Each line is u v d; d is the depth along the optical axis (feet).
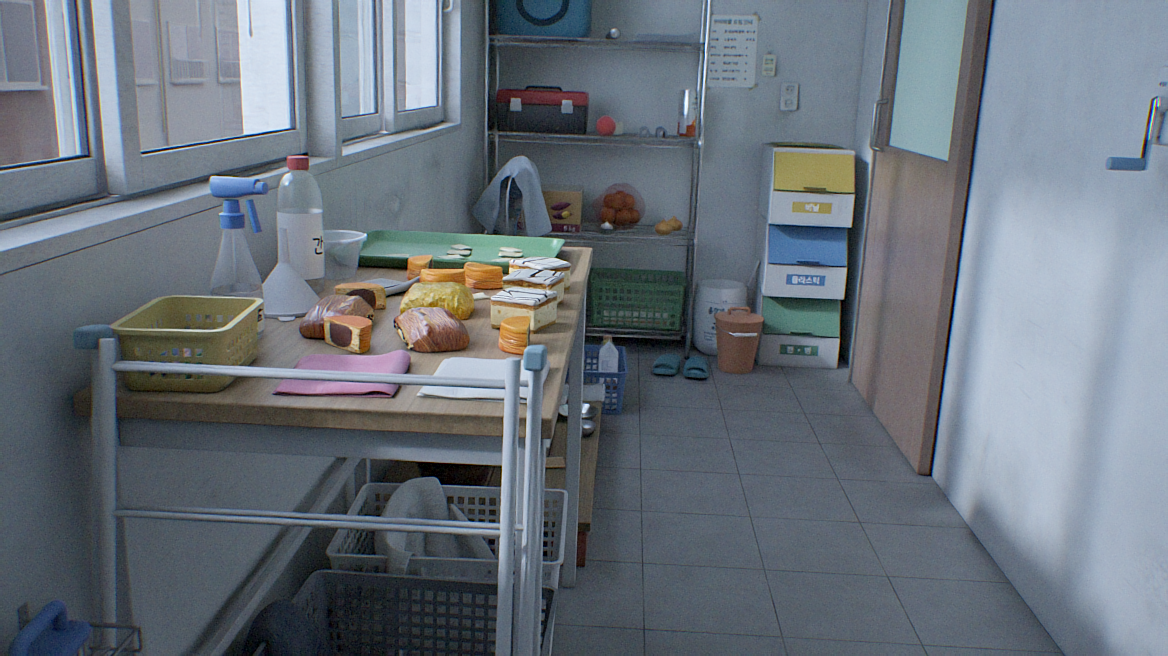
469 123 12.439
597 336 14.795
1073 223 7.074
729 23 13.774
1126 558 6.135
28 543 3.436
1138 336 6.115
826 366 13.583
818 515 8.973
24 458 3.390
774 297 13.577
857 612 7.353
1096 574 6.503
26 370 3.378
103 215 3.997
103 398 3.442
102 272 3.841
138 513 3.493
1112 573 6.297
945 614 7.372
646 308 13.661
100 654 3.617
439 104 11.565
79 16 4.206
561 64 14.017
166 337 3.581
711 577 7.786
